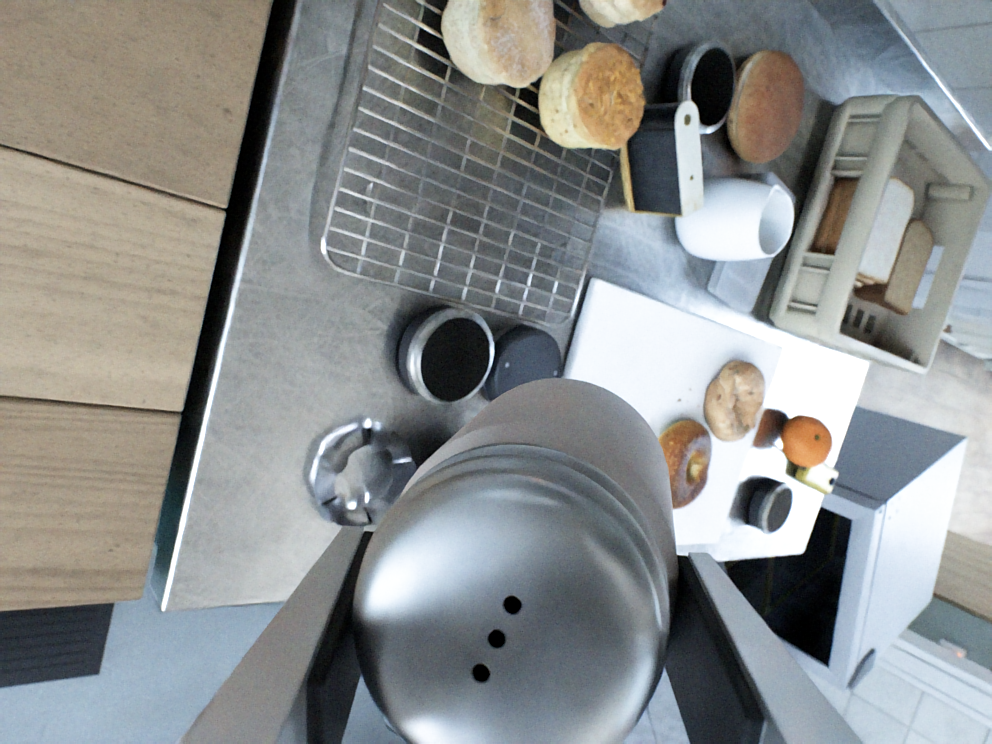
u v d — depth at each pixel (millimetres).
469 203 501
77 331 367
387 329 486
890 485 1401
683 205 560
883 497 1363
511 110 484
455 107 453
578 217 571
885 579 1468
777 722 69
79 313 366
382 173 435
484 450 91
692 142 546
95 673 1328
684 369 703
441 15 430
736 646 80
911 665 1777
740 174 694
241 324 421
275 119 402
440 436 542
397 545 78
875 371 3259
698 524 803
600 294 595
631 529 79
